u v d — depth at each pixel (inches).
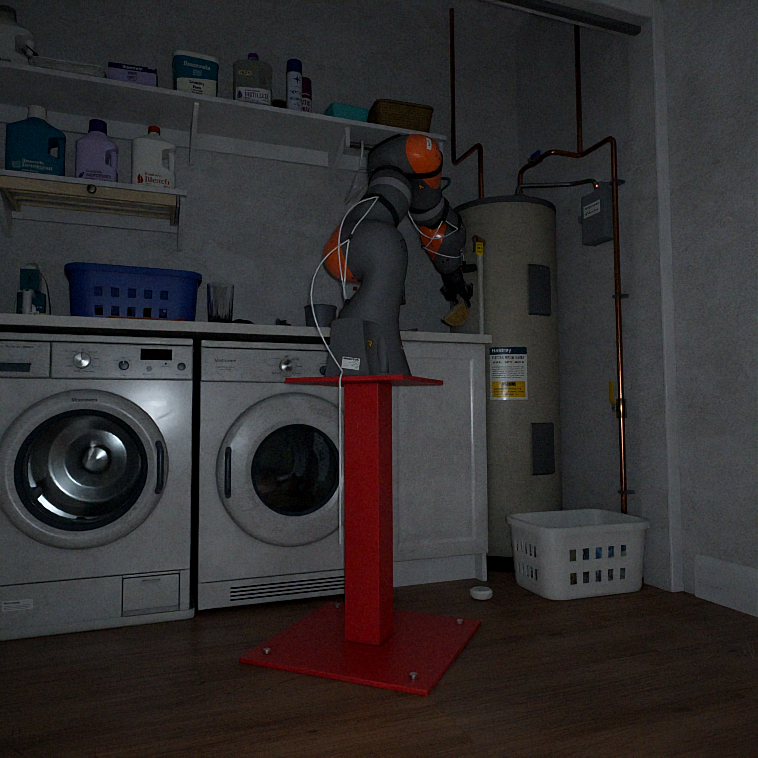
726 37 78.54
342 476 79.45
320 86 109.16
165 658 61.36
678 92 85.60
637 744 45.07
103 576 70.92
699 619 71.96
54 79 84.10
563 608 76.25
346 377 60.94
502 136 121.90
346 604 64.54
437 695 53.03
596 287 100.71
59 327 70.77
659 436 85.22
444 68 118.21
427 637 65.30
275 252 104.53
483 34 121.77
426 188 77.71
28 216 91.04
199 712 50.25
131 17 98.63
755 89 74.63
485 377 89.98
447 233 86.84
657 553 85.20
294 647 62.72
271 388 78.58
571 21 88.40
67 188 82.93
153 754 44.10
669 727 47.46
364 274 65.29
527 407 96.61
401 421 85.06
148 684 55.49
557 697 52.54
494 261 98.36
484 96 120.99
